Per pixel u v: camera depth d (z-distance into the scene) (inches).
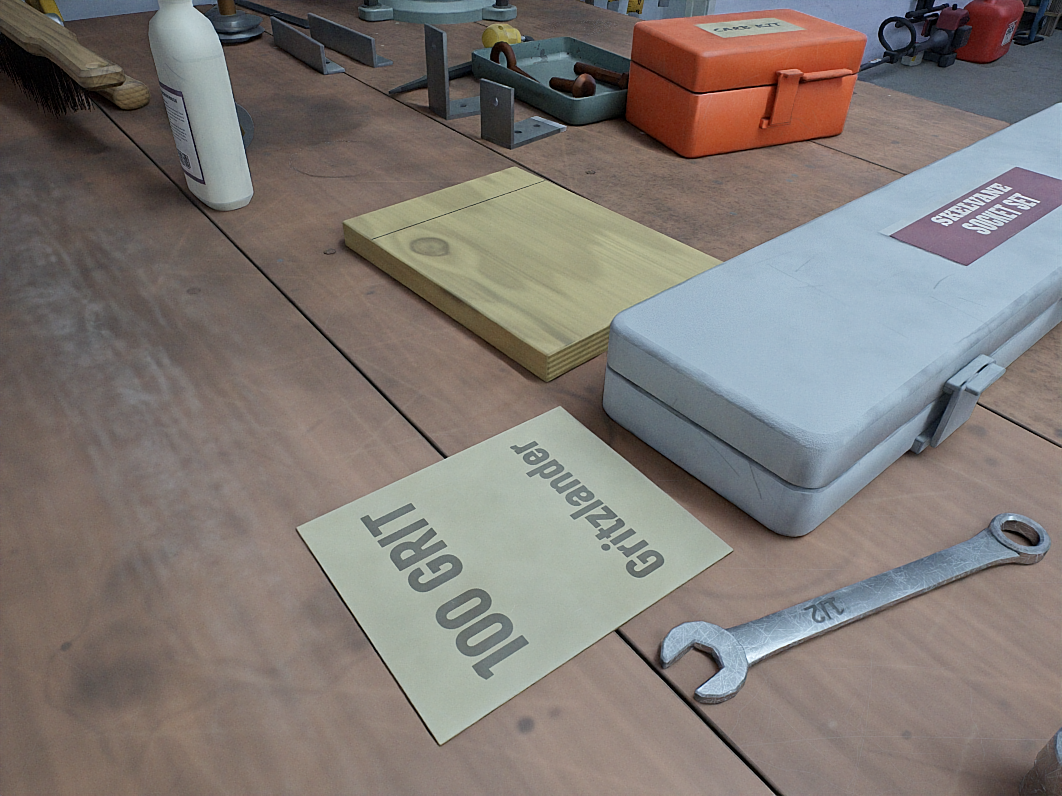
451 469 13.59
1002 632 11.20
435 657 10.65
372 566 11.87
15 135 26.08
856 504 13.17
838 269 15.28
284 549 12.18
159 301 17.92
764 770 9.56
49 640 10.82
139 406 14.90
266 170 24.09
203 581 11.67
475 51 31.71
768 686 10.46
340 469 13.63
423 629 11.00
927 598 11.65
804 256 15.69
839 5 150.11
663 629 11.14
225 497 13.05
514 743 9.77
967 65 165.50
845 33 25.42
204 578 11.71
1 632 10.91
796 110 25.90
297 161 24.71
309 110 28.59
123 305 17.76
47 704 10.07
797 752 9.74
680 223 21.64
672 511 12.88
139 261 19.40
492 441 14.19
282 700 10.18
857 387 12.24
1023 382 16.01
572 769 9.52
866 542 12.50
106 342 16.58
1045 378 16.14
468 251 18.61
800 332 13.47
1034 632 11.21
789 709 10.20
